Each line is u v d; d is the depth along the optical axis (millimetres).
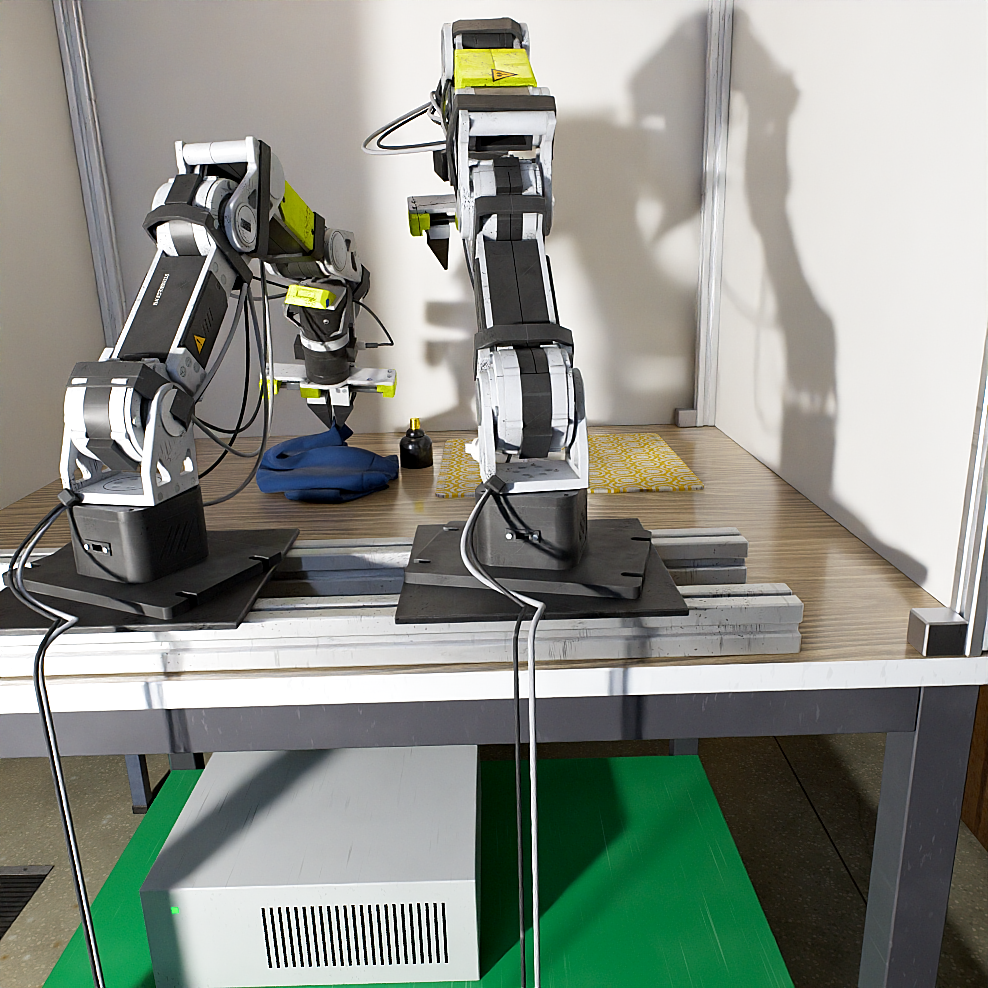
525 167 719
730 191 1251
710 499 991
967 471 649
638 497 1007
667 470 1109
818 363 936
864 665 605
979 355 628
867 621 665
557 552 637
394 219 1314
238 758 1287
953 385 665
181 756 1518
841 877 1540
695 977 1061
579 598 610
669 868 1247
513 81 733
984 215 616
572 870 1249
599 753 1938
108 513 628
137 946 1136
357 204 1308
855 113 824
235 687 608
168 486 648
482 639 618
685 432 1341
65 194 1223
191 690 608
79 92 1236
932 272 691
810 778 1825
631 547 683
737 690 610
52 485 1145
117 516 625
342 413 1084
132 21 1236
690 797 1404
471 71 743
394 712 625
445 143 728
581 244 1326
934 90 679
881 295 781
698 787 1430
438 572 643
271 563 689
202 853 1085
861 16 805
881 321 783
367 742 632
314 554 735
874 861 710
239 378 1382
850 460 860
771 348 1090
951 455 671
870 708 626
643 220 1316
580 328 1362
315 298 923
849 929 1424
